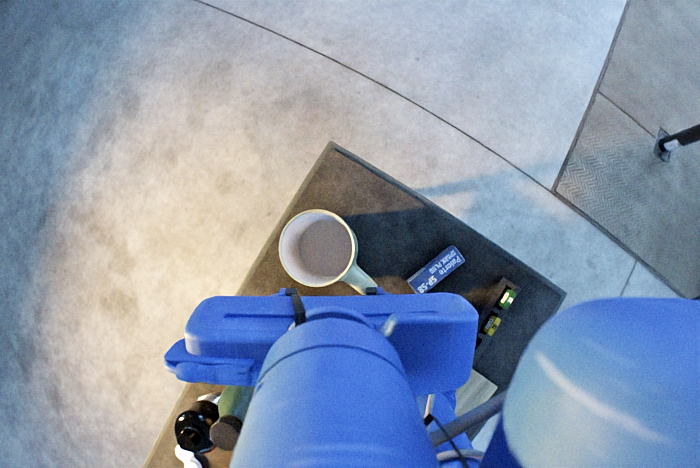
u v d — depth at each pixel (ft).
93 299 4.566
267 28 4.633
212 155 4.558
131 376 4.456
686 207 4.040
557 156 4.262
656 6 4.243
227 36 4.669
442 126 4.384
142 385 4.437
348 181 1.762
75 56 4.887
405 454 0.256
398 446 0.262
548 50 4.353
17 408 4.578
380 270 1.726
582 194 4.180
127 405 4.435
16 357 4.629
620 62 4.239
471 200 4.306
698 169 4.053
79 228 4.653
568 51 4.332
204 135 4.585
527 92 4.338
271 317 0.693
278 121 4.525
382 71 4.479
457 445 0.989
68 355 4.550
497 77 4.377
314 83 4.527
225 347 0.579
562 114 4.288
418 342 0.599
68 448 4.464
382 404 0.321
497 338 1.667
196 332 0.589
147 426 4.396
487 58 4.402
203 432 1.401
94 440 4.440
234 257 4.453
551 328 0.255
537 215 4.237
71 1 5.010
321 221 1.746
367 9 4.554
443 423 1.150
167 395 4.404
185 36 4.724
